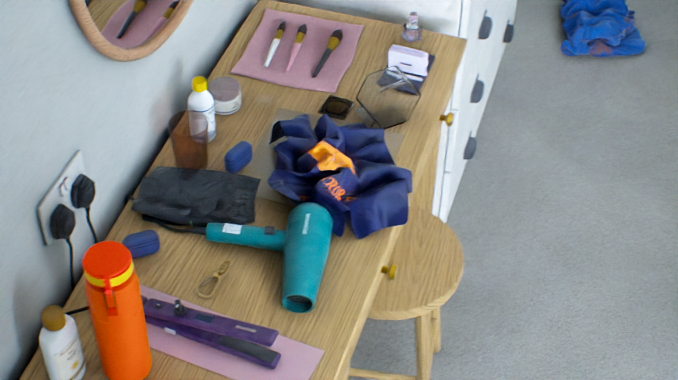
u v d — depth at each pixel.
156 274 1.886
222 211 1.984
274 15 2.429
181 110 2.237
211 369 1.742
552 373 2.699
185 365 1.749
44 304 1.808
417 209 2.457
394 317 2.259
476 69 2.829
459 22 2.474
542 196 3.149
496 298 2.871
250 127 2.165
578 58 3.625
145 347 1.680
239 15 2.449
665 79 3.561
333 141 2.029
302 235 1.857
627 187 3.185
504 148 3.292
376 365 2.708
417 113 2.208
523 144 3.307
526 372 2.700
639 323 2.817
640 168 3.245
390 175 2.018
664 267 2.960
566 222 3.076
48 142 1.698
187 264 1.905
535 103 3.448
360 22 2.426
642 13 3.832
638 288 2.904
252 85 2.259
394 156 2.113
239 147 2.050
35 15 1.563
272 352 1.752
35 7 1.557
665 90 3.519
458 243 2.386
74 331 1.654
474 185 3.174
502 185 3.177
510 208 3.111
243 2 2.454
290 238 1.865
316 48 2.348
